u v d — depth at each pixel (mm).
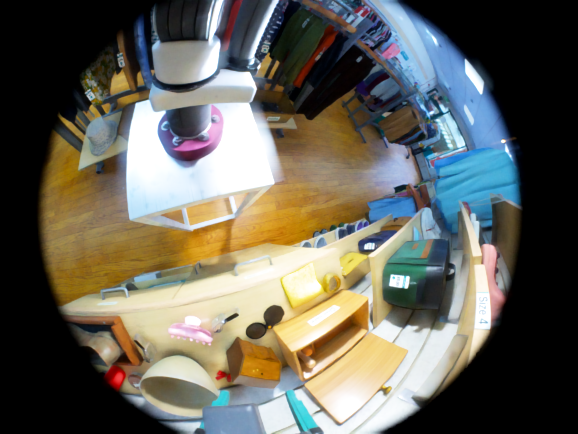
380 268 380
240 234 1106
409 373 128
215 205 1061
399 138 1644
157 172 261
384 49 1698
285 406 154
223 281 378
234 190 335
